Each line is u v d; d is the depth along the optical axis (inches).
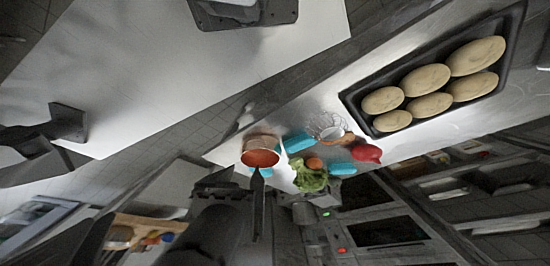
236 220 5.33
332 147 18.23
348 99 12.38
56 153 29.12
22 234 77.59
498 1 8.63
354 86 12.25
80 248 7.26
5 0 28.16
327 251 63.18
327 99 13.07
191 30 10.04
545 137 50.85
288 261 57.05
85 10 9.08
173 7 9.15
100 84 12.49
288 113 14.03
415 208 57.05
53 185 80.46
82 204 101.22
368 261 39.80
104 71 11.73
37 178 28.50
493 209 45.89
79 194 89.84
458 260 31.68
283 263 54.75
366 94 12.77
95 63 11.28
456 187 42.38
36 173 27.78
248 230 5.90
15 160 11.09
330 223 53.05
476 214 47.16
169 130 54.54
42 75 11.75
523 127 51.87
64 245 6.10
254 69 12.13
